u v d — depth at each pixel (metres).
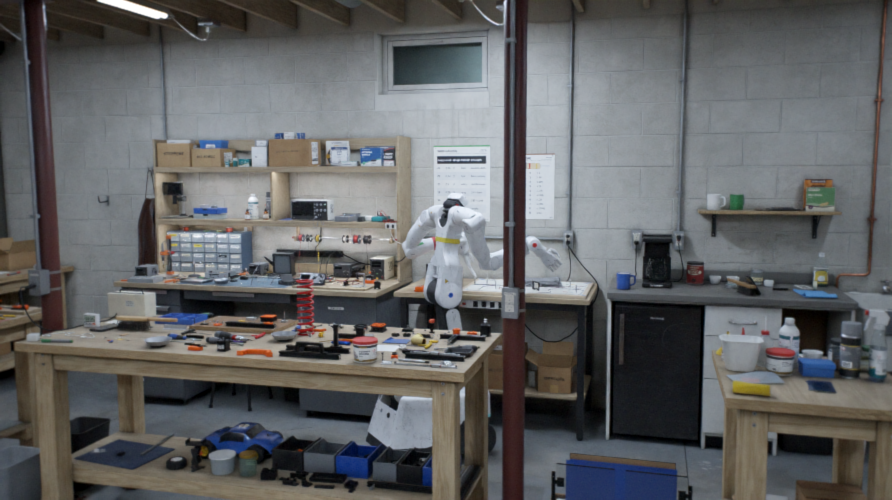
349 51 5.431
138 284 5.210
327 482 3.268
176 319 3.538
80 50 6.020
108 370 3.305
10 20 5.614
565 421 4.952
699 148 4.873
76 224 6.199
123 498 3.840
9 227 6.377
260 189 5.730
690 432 4.490
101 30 5.926
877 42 4.553
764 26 4.703
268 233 5.749
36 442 4.109
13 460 3.706
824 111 4.663
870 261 4.646
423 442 4.169
